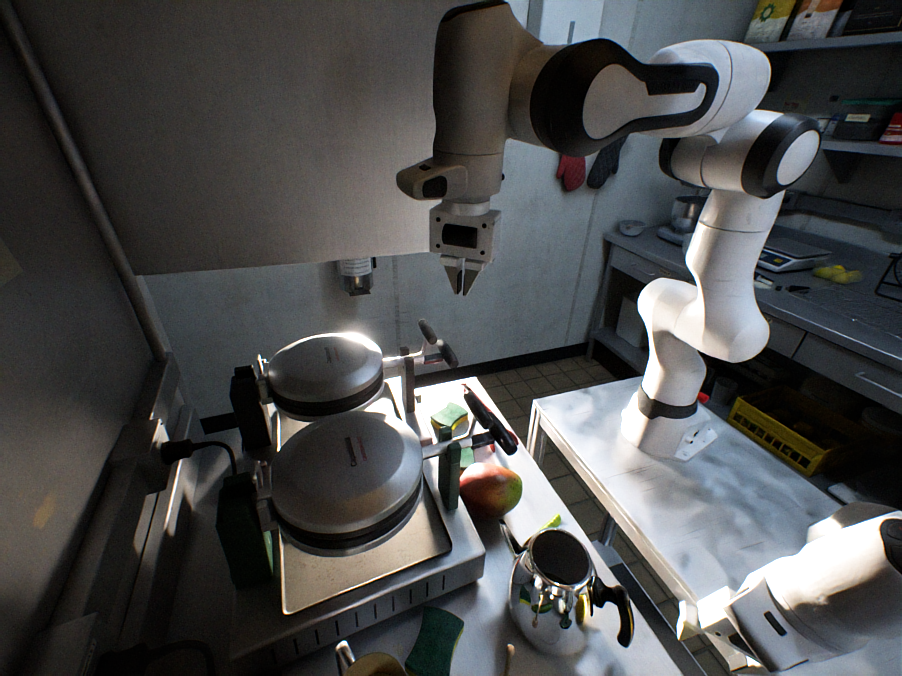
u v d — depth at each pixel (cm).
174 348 208.8
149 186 80.8
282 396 85.7
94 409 65.8
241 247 90.5
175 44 73.3
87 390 64.8
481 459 104.7
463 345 270.0
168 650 50.6
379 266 223.7
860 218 211.0
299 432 74.1
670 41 222.7
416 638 72.7
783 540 88.2
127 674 49.0
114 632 63.4
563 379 286.9
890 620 46.1
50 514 53.0
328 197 91.5
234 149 82.2
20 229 57.4
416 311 245.2
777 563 55.2
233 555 65.8
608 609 77.7
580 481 215.3
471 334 268.0
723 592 59.9
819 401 219.6
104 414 68.3
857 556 47.3
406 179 51.4
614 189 253.0
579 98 43.6
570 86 43.5
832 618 49.4
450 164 51.1
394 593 70.7
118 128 75.9
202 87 76.7
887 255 205.1
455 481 78.3
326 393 83.7
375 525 62.5
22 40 64.5
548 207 242.9
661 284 96.0
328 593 69.2
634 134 240.3
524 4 191.2
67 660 46.5
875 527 47.6
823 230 226.6
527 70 48.5
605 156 234.8
